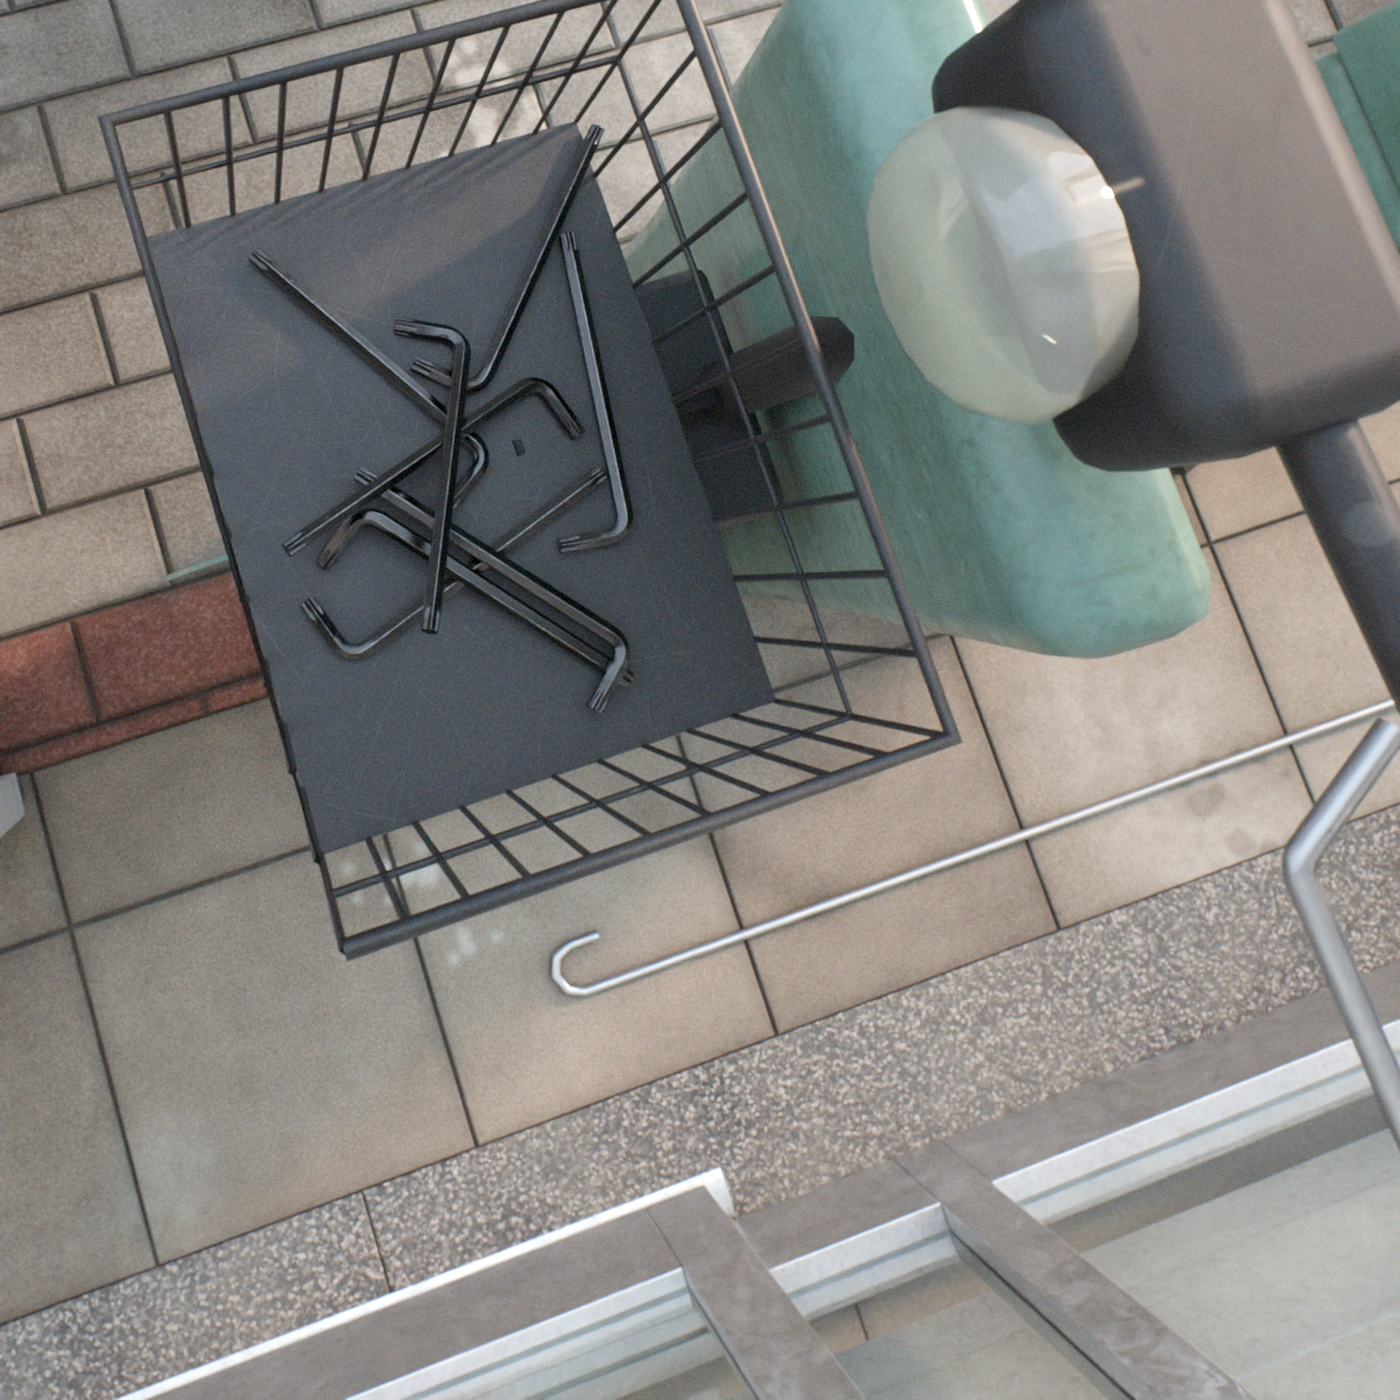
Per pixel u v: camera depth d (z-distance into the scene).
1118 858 1.429
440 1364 1.173
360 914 1.358
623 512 0.724
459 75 1.530
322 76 1.517
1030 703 1.452
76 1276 1.279
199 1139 1.309
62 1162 1.295
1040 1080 1.382
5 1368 1.260
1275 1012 1.405
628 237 1.514
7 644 1.378
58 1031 1.316
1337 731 1.474
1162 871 1.430
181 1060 1.320
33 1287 1.274
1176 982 1.410
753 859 1.399
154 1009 1.327
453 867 1.373
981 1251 1.196
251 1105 1.318
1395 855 1.453
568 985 1.354
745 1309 1.117
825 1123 1.357
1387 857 1.452
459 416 0.710
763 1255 1.261
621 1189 1.331
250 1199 1.303
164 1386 1.266
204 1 1.522
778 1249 1.263
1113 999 1.402
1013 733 1.445
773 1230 1.295
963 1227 1.221
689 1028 1.363
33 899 1.336
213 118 1.498
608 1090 1.347
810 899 1.396
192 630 1.395
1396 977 1.401
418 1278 1.302
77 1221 1.287
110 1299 1.277
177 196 1.478
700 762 1.412
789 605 1.450
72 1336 1.269
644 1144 1.340
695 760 1.412
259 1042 1.329
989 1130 1.351
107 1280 1.280
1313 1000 1.406
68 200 1.468
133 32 1.509
